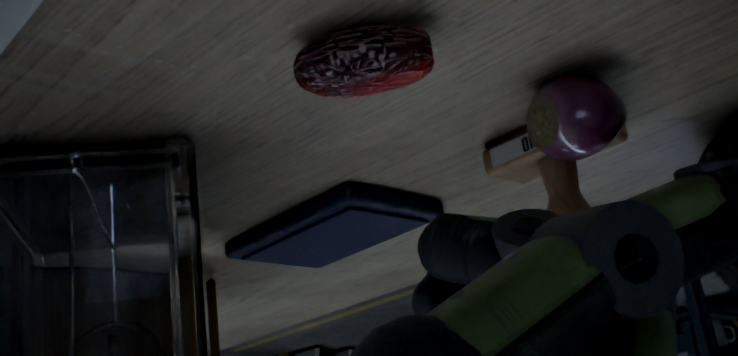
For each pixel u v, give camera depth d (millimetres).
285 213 471
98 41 285
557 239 121
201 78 318
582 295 116
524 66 343
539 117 351
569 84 341
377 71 287
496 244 165
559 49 333
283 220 470
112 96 322
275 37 297
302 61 291
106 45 288
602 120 336
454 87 352
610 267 119
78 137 351
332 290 658
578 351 115
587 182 491
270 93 336
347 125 374
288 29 294
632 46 338
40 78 303
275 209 466
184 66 308
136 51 294
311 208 454
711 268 130
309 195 452
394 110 366
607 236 119
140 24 279
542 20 310
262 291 633
